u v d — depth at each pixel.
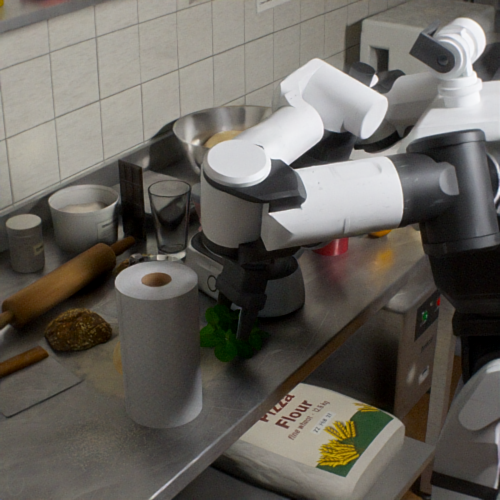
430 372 3.020
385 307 2.724
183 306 1.445
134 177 2.061
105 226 2.062
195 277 1.482
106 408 1.573
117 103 2.311
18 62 2.006
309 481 2.349
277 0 2.779
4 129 2.025
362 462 2.375
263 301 1.686
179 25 2.433
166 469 1.436
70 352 1.724
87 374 1.661
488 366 1.476
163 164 2.492
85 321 1.749
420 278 2.812
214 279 1.863
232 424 1.535
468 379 1.531
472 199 1.176
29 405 1.575
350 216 1.145
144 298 1.425
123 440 1.498
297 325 1.803
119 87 2.302
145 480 1.413
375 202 1.148
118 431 1.519
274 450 2.422
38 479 1.412
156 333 1.446
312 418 2.510
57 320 1.749
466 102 1.371
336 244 2.039
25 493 1.383
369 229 1.170
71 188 2.146
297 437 2.448
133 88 2.347
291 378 1.661
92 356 1.711
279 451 2.419
